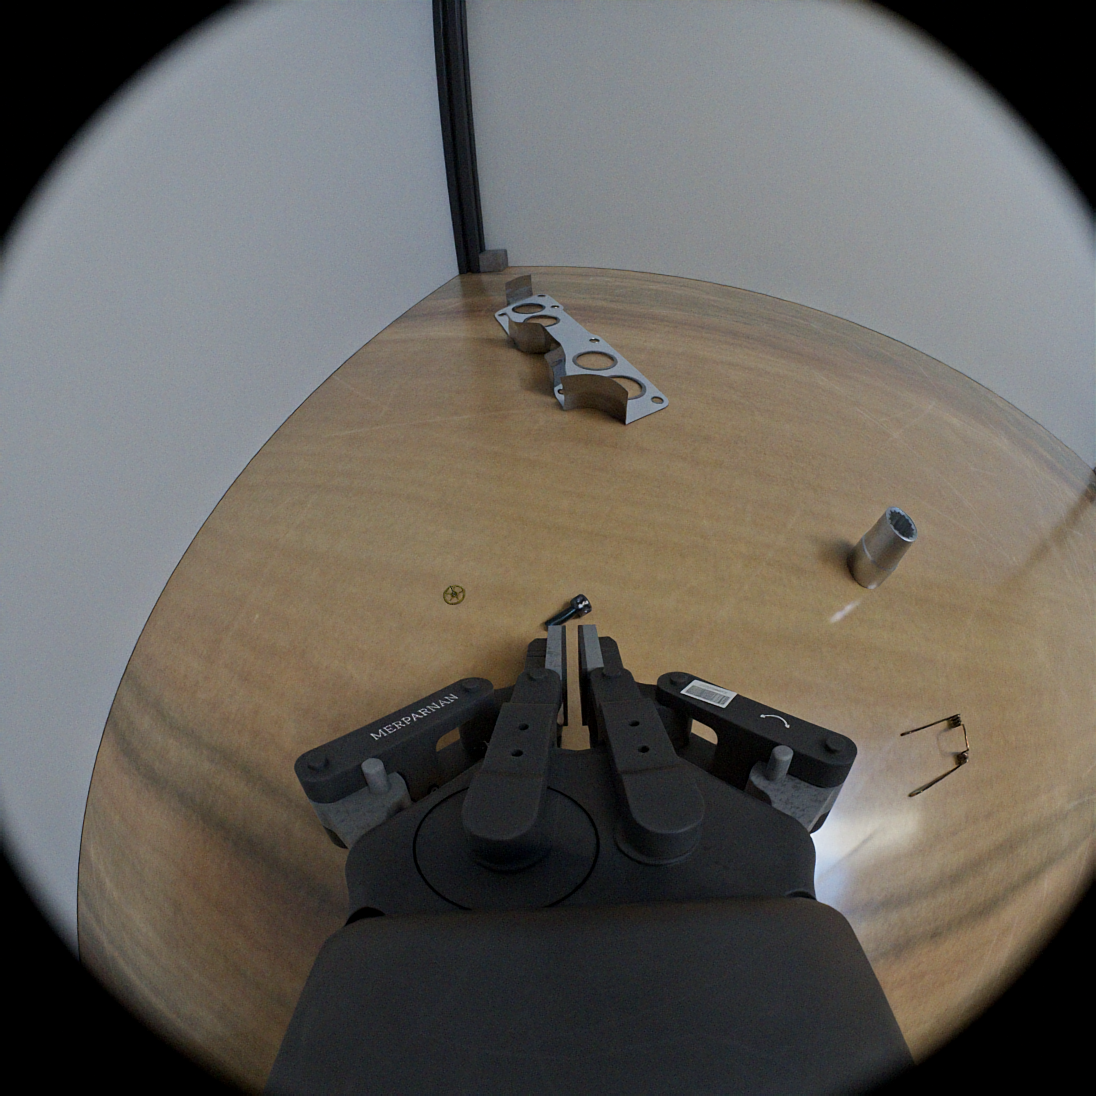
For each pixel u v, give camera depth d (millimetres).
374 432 297
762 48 167
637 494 244
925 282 373
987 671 147
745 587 202
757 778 72
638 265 555
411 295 477
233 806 127
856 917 87
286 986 68
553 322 413
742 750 81
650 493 245
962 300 352
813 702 160
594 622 194
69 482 111
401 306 464
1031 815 72
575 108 341
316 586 210
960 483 255
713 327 413
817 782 64
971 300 339
